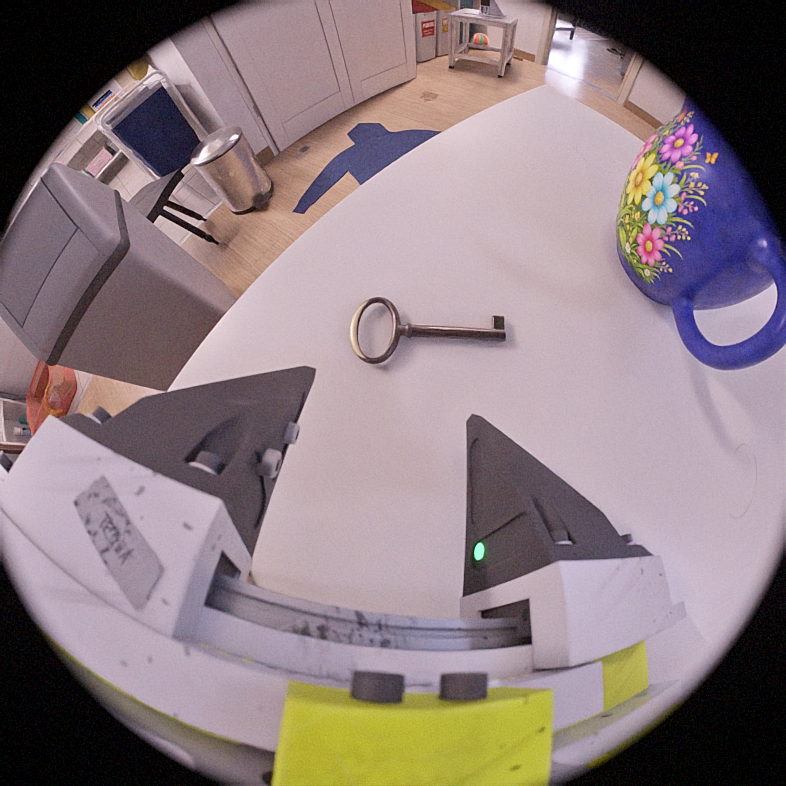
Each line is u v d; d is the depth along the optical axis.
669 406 0.121
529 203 0.148
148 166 0.850
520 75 1.145
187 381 0.153
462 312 0.141
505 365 0.135
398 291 0.146
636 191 0.087
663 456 0.117
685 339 0.094
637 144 0.150
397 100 1.148
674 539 0.108
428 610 0.121
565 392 0.130
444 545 0.125
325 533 0.132
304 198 1.056
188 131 0.816
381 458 0.135
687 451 0.115
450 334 0.134
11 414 0.830
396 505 0.131
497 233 0.146
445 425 0.134
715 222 0.054
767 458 0.099
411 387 0.138
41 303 0.288
